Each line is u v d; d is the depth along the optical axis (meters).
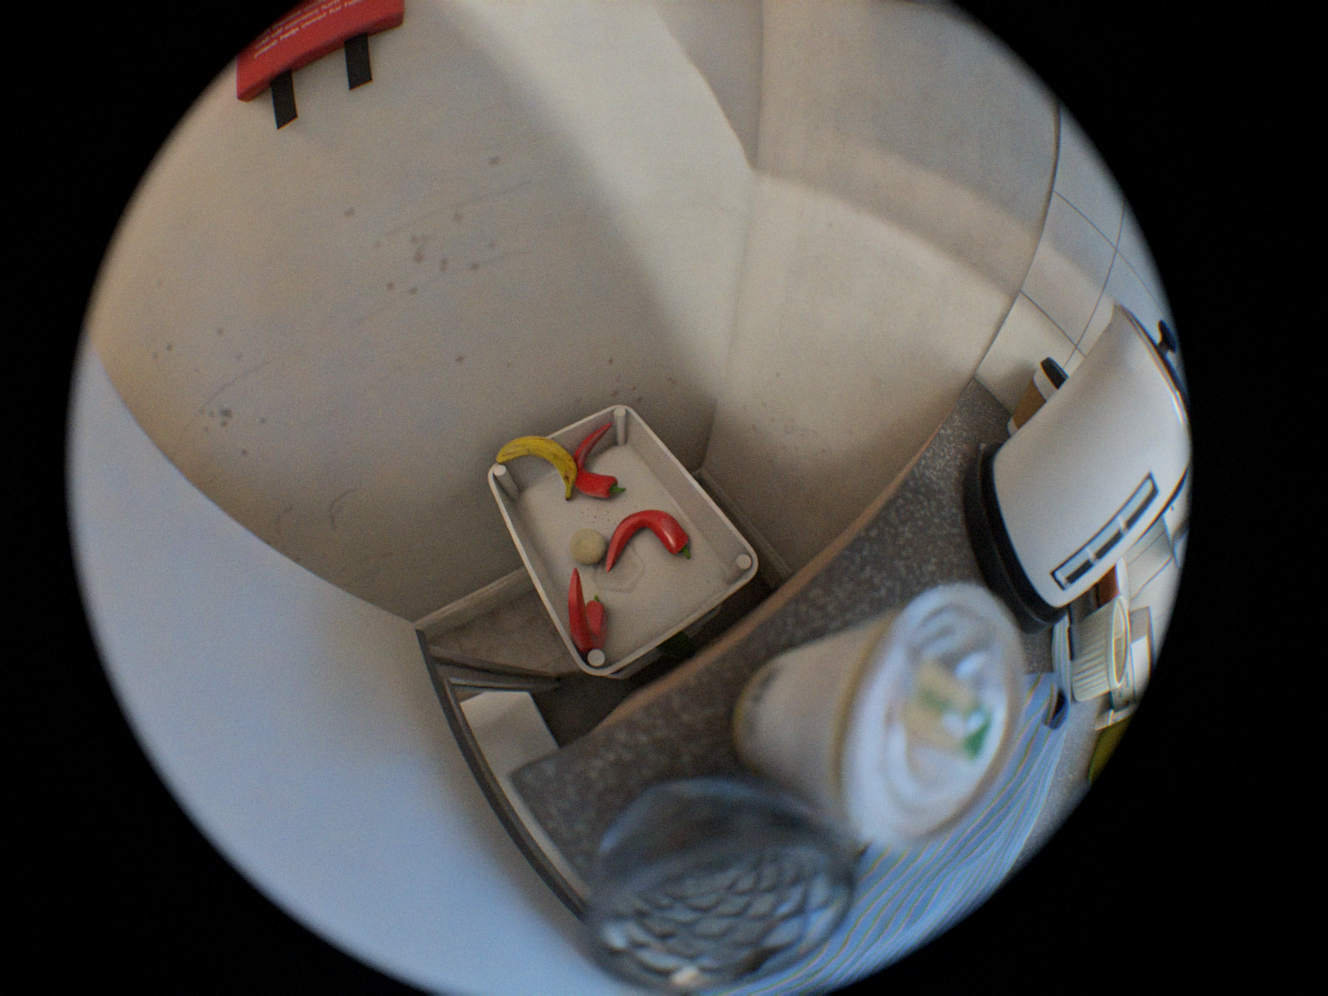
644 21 0.173
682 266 0.527
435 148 0.224
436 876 0.077
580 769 0.122
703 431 0.978
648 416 0.784
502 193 0.307
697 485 0.535
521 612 1.018
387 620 0.253
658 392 0.742
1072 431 0.084
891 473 0.500
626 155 0.337
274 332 0.240
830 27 0.125
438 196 0.269
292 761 0.065
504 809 0.227
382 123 0.166
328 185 0.180
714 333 0.698
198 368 0.173
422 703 0.225
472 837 0.138
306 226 0.194
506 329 0.449
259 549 0.128
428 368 0.418
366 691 0.166
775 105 0.308
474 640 0.957
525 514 0.605
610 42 0.193
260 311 0.211
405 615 0.799
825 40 0.152
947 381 0.340
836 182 0.330
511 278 0.398
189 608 0.053
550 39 0.168
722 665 0.151
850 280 0.413
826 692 0.069
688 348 0.690
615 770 0.122
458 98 0.189
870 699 0.054
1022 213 0.121
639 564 0.546
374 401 0.396
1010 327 0.212
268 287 0.203
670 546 0.533
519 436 0.610
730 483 1.035
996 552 0.142
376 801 0.097
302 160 0.136
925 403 0.390
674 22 0.180
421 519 0.604
